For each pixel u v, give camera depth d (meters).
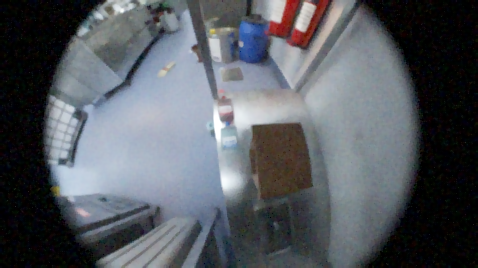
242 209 0.422
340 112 0.355
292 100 0.604
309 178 0.275
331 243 0.300
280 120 0.558
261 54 0.879
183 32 1.475
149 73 1.031
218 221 0.561
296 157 0.298
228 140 0.456
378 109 0.163
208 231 0.315
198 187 0.634
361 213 0.198
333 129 0.417
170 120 0.789
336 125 0.393
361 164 0.252
